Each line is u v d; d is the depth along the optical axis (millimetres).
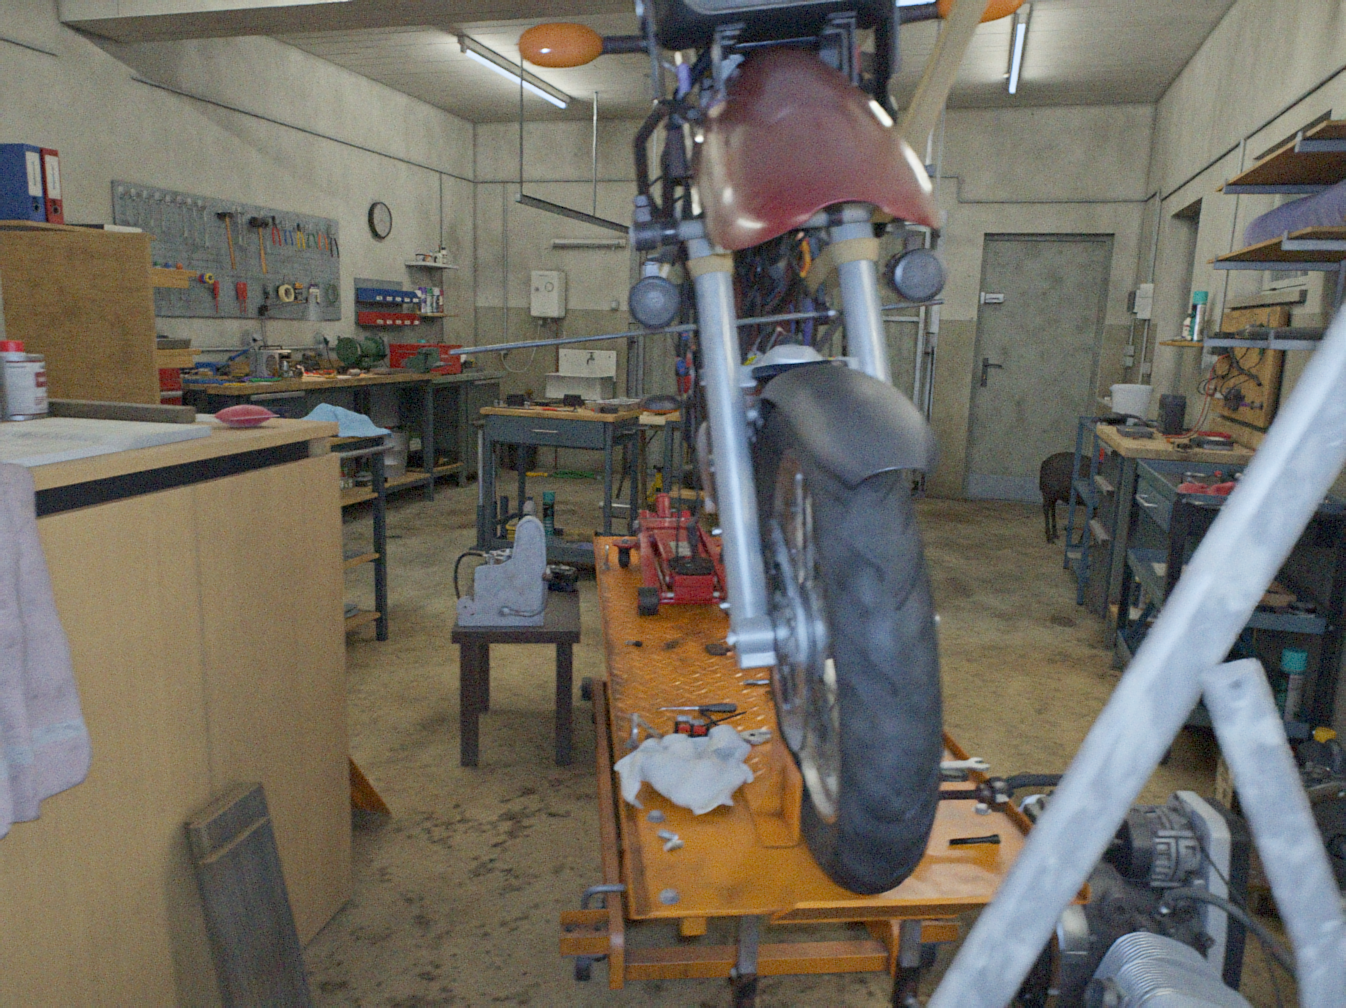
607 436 4664
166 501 1500
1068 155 6993
